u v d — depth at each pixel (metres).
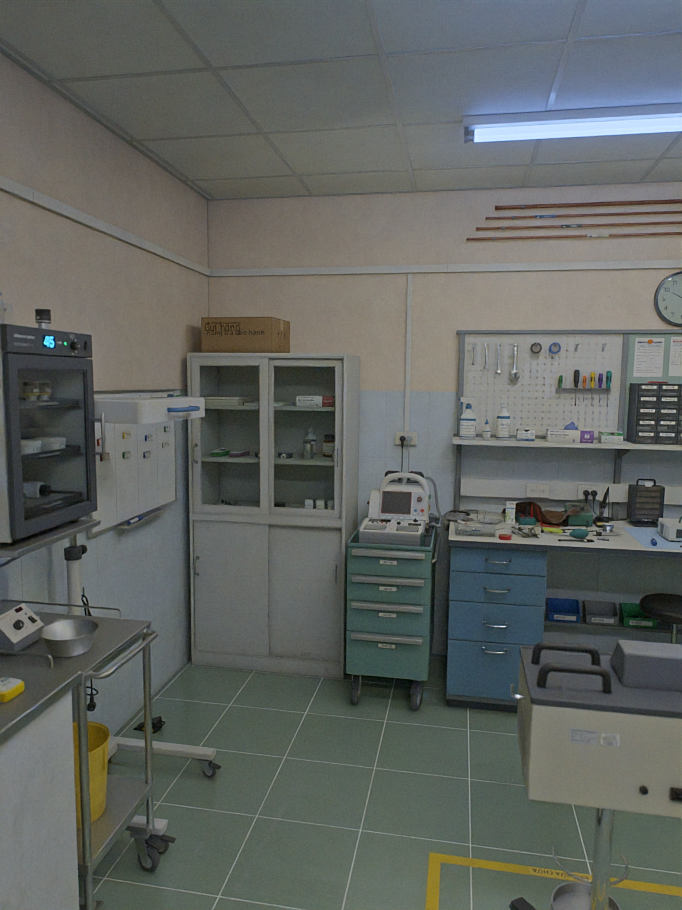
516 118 2.638
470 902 2.093
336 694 3.475
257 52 2.173
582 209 3.591
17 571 2.355
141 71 2.316
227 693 3.472
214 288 4.017
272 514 3.662
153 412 2.150
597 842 1.607
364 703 3.381
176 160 3.251
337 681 3.626
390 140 2.950
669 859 2.293
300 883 2.164
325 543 3.624
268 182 3.595
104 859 2.262
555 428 3.599
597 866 1.611
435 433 3.867
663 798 1.461
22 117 2.307
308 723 3.177
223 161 3.258
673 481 3.656
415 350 3.837
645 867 2.253
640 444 3.437
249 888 2.140
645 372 3.588
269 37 2.077
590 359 3.632
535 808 2.560
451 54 2.172
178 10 1.931
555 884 2.172
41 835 1.637
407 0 1.868
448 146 3.017
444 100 2.526
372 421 3.928
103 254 2.849
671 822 2.487
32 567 2.437
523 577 3.162
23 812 1.564
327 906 2.070
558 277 3.651
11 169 2.260
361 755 2.910
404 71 2.295
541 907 2.076
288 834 2.397
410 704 3.376
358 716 3.249
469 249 3.721
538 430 3.724
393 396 3.889
